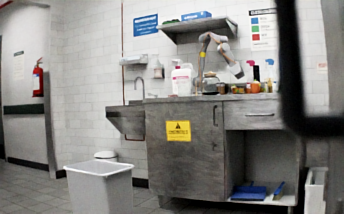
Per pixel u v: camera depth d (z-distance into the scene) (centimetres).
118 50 308.7
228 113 204.3
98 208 162.8
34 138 384.1
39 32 371.1
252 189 222.1
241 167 243.7
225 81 258.3
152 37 289.2
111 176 163.9
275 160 239.9
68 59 344.3
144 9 292.1
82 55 333.1
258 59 244.1
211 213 224.0
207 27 251.6
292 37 25.0
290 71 25.2
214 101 208.5
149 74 292.5
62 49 347.0
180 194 224.0
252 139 248.2
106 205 160.7
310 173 208.5
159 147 230.2
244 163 252.2
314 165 225.6
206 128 212.1
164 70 283.7
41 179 329.9
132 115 257.3
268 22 237.2
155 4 286.1
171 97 222.1
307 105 227.5
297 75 25.1
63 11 345.4
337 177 36.1
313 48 222.6
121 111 262.5
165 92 285.4
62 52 347.2
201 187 215.9
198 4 265.7
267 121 192.3
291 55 25.1
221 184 208.7
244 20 247.4
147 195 276.2
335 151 45.0
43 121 372.0
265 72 242.1
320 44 219.7
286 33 25.2
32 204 239.9
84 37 330.9
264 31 239.3
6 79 414.9
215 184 210.8
